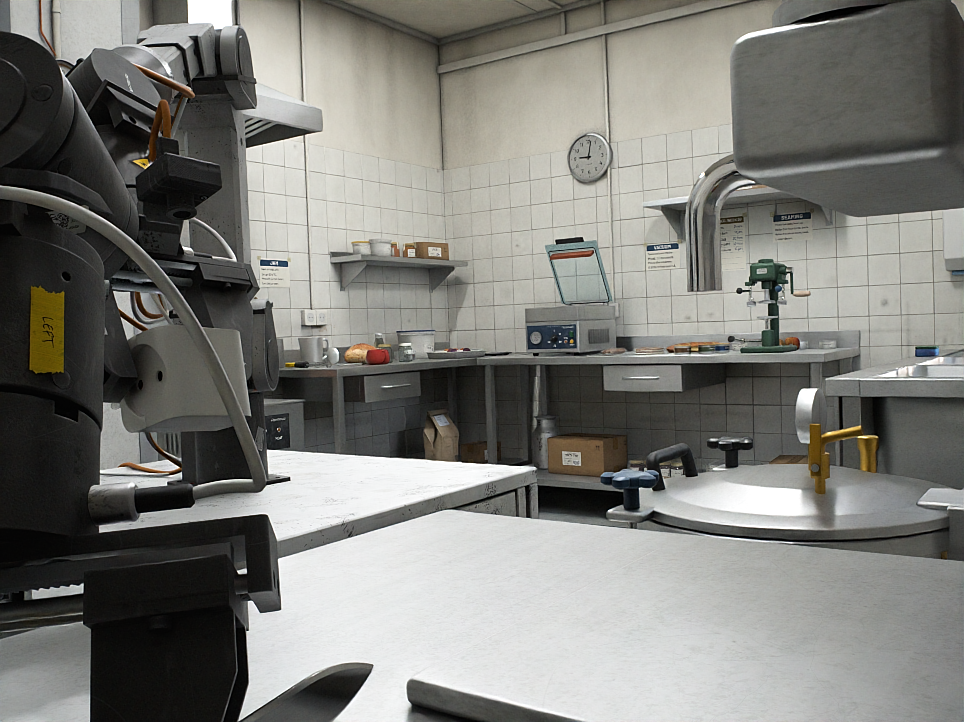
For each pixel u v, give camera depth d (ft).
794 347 14.339
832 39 0.918
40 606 0.726
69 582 0.729
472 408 19.597
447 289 19.886
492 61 18.803
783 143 0.953
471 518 2.421
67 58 5.749
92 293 0.857
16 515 0.705
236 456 2.855
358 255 16.453
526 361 16.016
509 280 18.879
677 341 16.732
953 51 0.864
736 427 16.243
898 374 7.370
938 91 0.866
